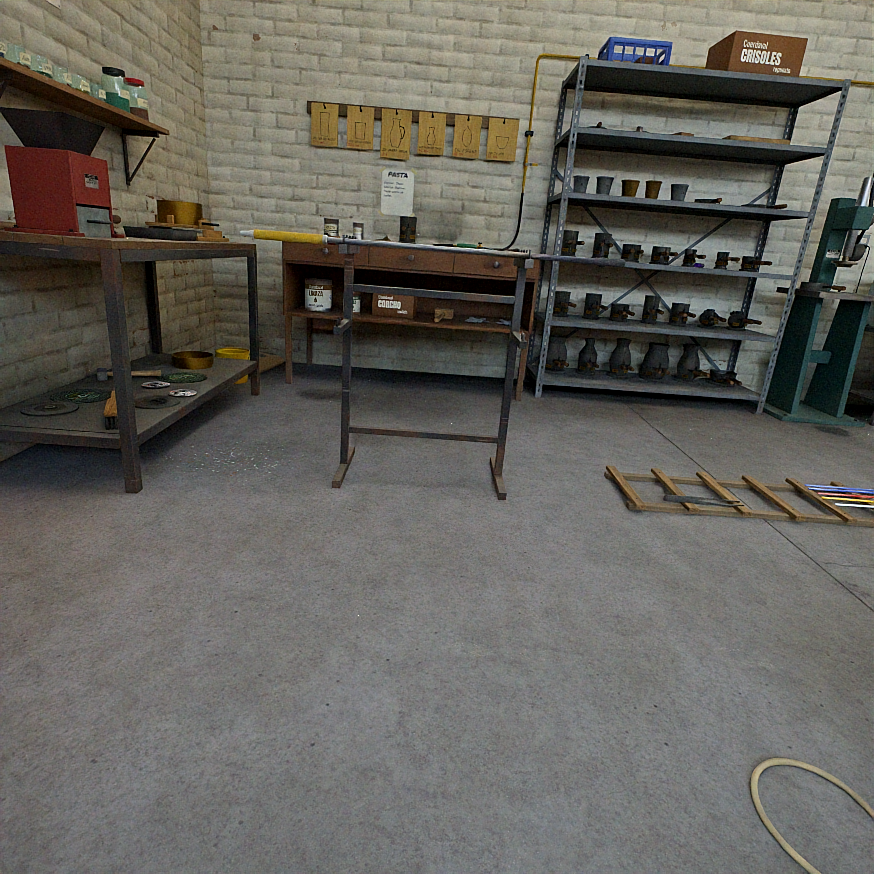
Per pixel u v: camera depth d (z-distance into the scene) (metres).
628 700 1.195
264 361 3.759
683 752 1.078
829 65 3.545
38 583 1.422
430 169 3.746
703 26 3.482
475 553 1.729
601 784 0.998
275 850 0.849
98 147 2.552
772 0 3.437
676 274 3.948
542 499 2.151
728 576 1.713
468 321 3.605
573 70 3.264
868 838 0.940
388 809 0.924
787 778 1.040
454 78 3.573
